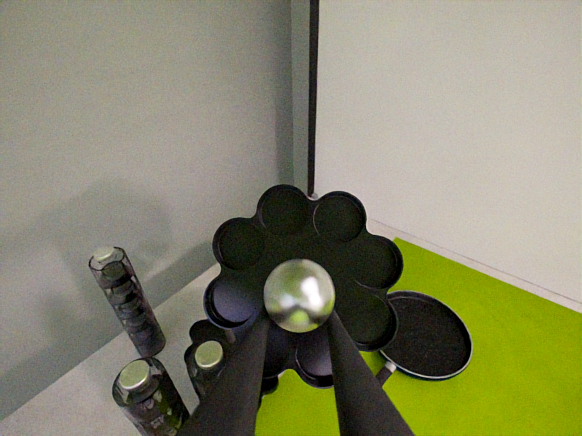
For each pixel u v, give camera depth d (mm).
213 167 1169
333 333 169
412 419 608
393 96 866
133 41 810
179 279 1255
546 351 711
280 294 166
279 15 1135
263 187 1438
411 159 920
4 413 921
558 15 595
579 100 633
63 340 975
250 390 131
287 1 1139
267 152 1368
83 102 777
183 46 913
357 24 835
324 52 933
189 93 983
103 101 809
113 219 950
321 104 1027
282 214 296
